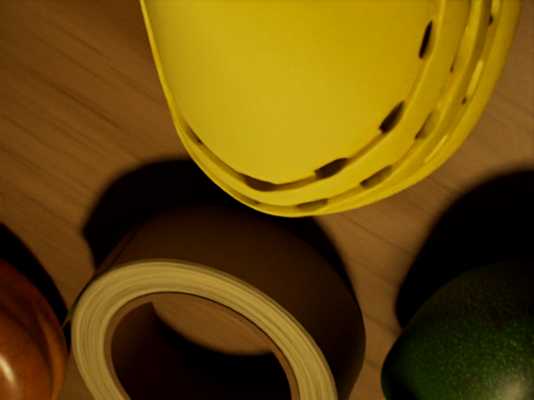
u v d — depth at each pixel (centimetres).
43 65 44.0
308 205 37.3
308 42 31.6
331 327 43.0
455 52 33.0
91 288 44.1
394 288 44.0
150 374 48.0
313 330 42.0
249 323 42.3
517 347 36.8
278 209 37.7
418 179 37.1
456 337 37.9
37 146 46.2
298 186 36.1
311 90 33.0
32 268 50.0
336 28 31.4
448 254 42.3
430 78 33.1
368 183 36.0
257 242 43.1
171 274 42.4
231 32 31.2
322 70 32.5
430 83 33.2
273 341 42.5
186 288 42.5
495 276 38.4
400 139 34.4
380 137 34.4
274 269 42.4
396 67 32.7
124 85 43.2
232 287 41.7
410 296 43.9
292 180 36.2
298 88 33.0
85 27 42.4
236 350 48.5
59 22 42.7
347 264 44.1
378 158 34.8
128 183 45.7
